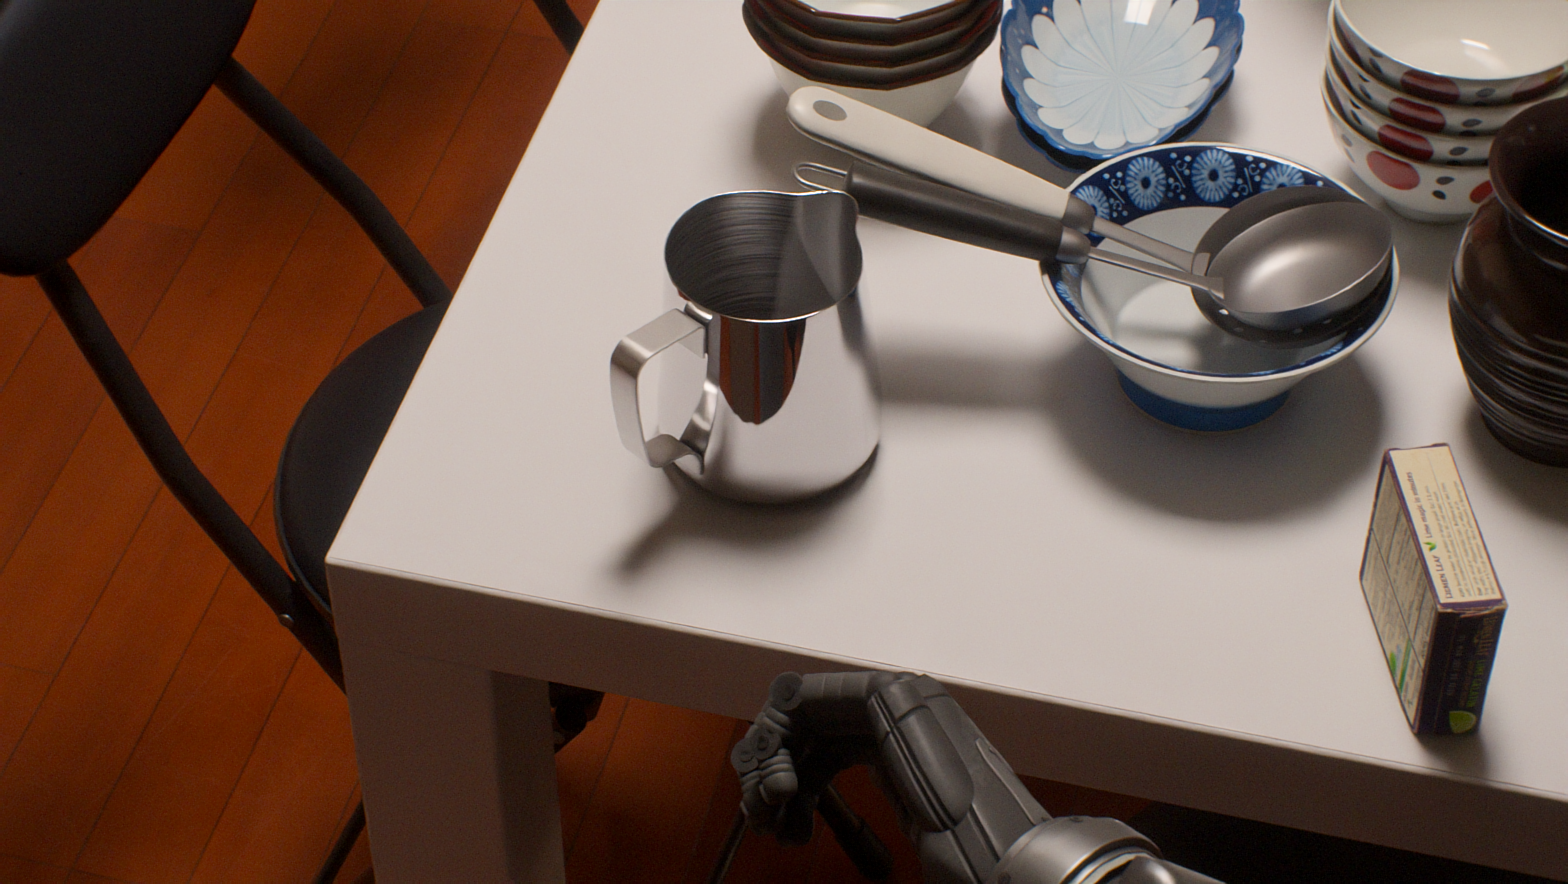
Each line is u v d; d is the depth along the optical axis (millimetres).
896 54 1407
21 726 2153
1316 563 1295
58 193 1579
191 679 2182
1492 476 1330
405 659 1333
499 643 1308
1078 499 1322
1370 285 1294
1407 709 1233
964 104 1508
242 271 2481
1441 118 1360
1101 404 1362
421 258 1820
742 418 1281
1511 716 1237
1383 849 1506
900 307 1407
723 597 1284
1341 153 1426
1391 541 1235
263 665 2191
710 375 1274
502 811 1389
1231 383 1276
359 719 1369
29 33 1592
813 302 1351
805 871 2062
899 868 2063
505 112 2619
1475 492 1323
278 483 1721
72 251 1588
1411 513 1215
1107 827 913
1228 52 1460
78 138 1599
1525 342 1270
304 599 1692
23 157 1564
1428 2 1435
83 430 2356
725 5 1564
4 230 1543
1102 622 1273
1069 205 1337
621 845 2078
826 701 964
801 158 1481
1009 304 1408
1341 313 1298
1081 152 1425
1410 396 1365
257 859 2072
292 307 2451
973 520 1314
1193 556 1299
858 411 1302
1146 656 1260
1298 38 1542
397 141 2593
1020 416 1357
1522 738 1229
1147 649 1263
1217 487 1327
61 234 1577
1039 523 1313
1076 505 1320
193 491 1649
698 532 1310
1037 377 1375
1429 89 1353
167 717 2158
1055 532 1309
